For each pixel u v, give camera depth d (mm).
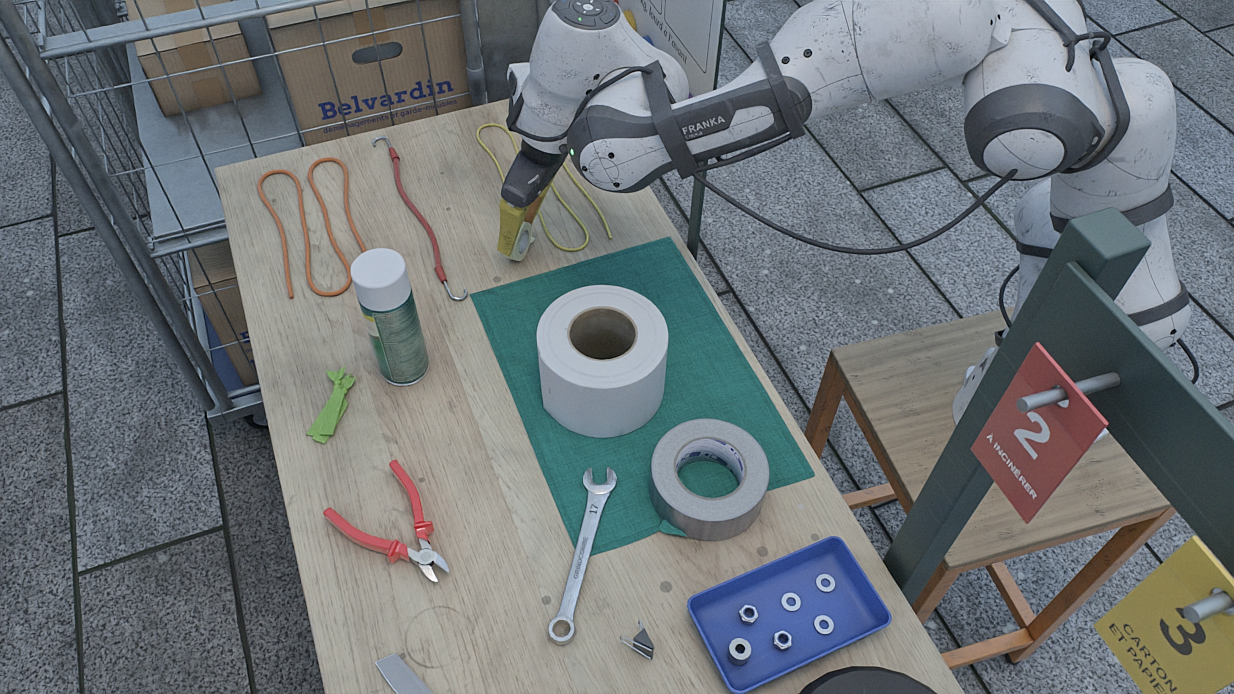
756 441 1065
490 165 1421
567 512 1061
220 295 1785
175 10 1778
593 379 1045
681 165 942
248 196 1372
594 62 986
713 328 1229
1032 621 1703
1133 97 860
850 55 861
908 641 975
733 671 950
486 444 1116
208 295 1774
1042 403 599
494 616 985
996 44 848
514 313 1240
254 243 1314
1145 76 865
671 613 990
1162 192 950
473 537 1041
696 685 944
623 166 954
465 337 1215
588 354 1173
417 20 1523
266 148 1746
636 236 1333
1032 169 848
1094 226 631
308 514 1056
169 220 1626
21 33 1253
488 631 975
